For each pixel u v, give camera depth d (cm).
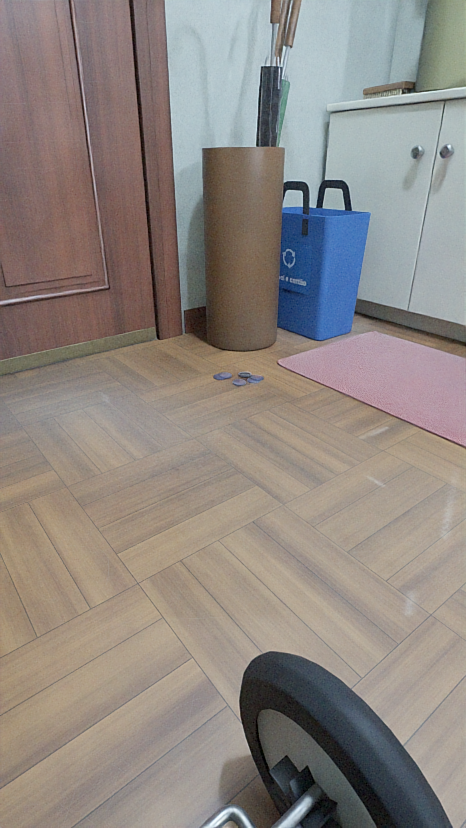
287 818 26.4
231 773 38.6
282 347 127.8
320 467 77.3
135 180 113.4
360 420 91.3
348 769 25.0
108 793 37.5
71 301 115.0
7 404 98.4
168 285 128.2
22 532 64.1
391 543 61.8
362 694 44.3
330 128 138.9
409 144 121.6
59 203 104.4
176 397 100.9
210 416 93.2
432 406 94.5
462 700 43.8
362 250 126.6
